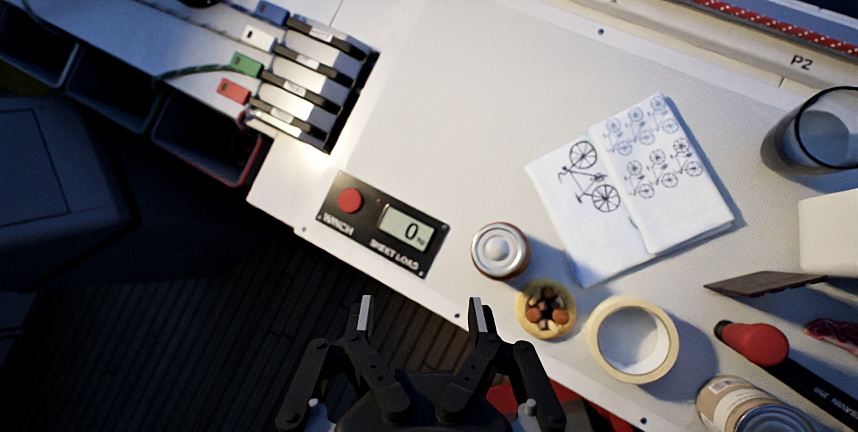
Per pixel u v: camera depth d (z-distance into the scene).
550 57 0.606
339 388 1.525
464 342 1.443
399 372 0.234
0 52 0.961
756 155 0.542
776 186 0.534
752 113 0.546
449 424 0.205
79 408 1.756
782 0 0.562
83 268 1.104
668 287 0.553
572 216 0.573
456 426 0.205
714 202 0.532
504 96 0.616
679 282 0.550
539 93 0.606
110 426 1.718
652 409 0.546
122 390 1.718
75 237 0.951
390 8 0.713
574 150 0.581
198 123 0.921
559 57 0.603
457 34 0.638
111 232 1.004
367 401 0.215
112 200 0.987
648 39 0.622
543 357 0.581
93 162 0.999
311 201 0.671
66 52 1.080
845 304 0.510
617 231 0.562
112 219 0.976
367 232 0.643
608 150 0.562
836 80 0.542
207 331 1.655
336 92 0.671
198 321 1.667
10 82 1.775
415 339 1.479
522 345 0.252
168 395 1.672
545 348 0.580
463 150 0.624
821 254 0.457
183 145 0.909
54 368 1.797
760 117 0.544
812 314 0.516
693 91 0.563
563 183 0.580
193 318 1.673
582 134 0.582
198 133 0.933
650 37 0.622
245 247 1.544
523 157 0.604
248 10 0.748
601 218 0.568
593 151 0.577
